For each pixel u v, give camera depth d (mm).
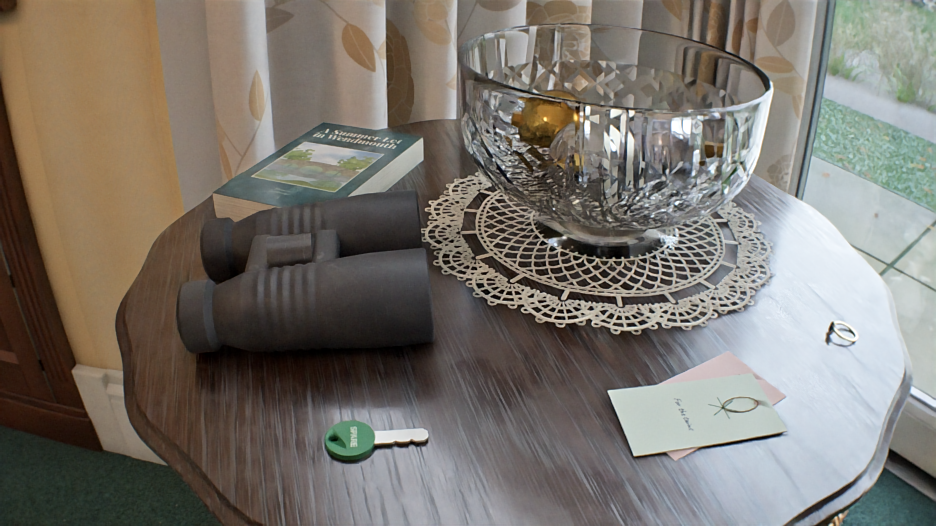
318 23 757
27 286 1023
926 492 1069
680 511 314
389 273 394
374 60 735
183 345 421
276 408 376
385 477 336
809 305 457
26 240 971
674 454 345
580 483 332
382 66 745
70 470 1149
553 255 512
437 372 404
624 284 480
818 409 368
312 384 394
